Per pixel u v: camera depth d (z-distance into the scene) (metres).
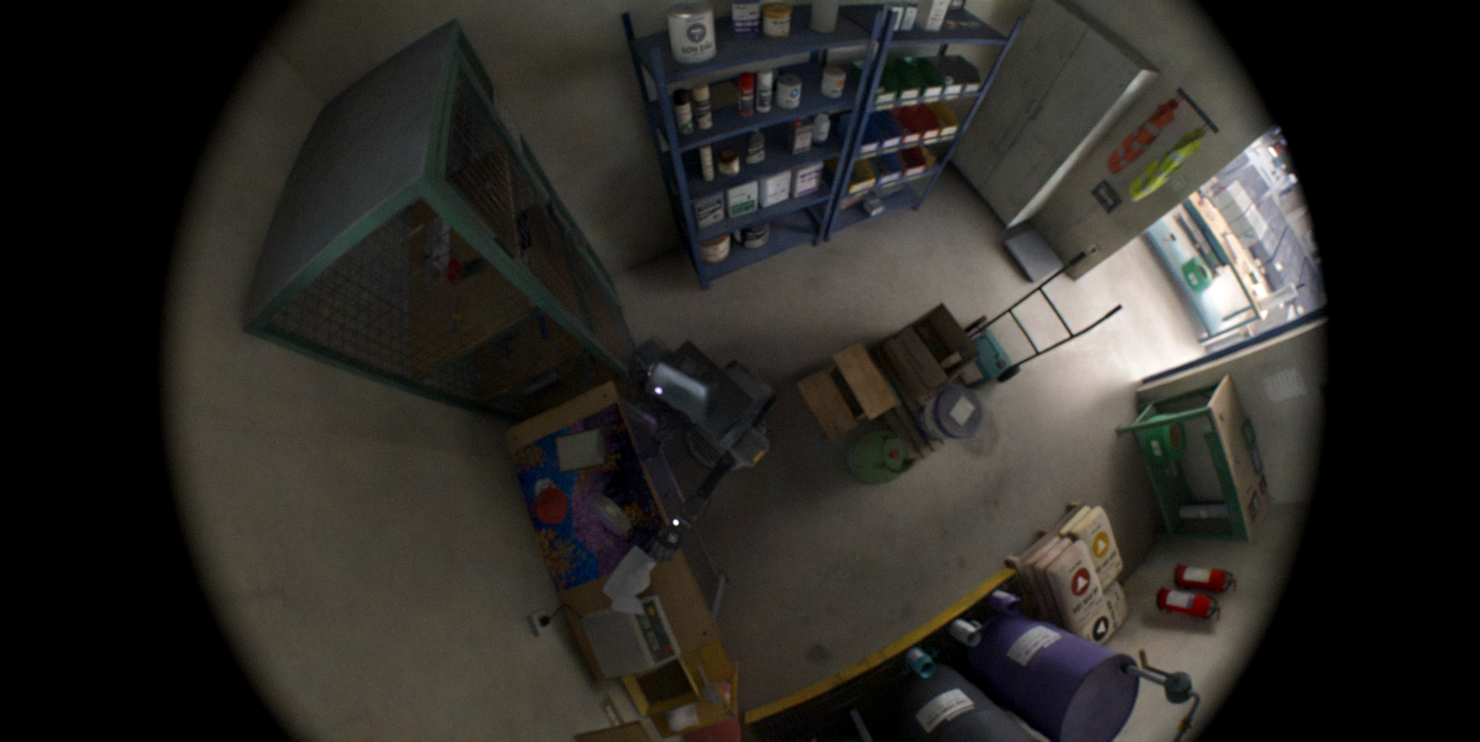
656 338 1.148
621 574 1.316
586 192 1.875
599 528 1.372
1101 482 2.109
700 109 1.342
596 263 2.267
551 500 1.349
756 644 1.928
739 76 1.277
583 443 1.471
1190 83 0.967
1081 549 1.595
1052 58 1.541
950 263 2.675
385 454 0.788
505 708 0.710
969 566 2.014
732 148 1.694
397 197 0.475
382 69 0.692
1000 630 1.602
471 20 0.816
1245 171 3.227
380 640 0.498
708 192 1.742
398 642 0.541
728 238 2.405
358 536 0.587
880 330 2.511
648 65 1.114
